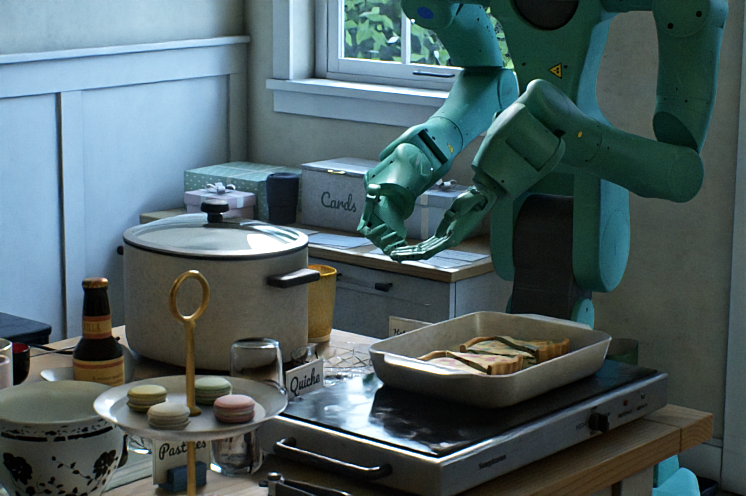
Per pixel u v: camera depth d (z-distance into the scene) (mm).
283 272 2474
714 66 2692
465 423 2061
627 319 4359
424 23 2945
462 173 4636
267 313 2466
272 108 5061
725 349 4187
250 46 5083
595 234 2821
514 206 2890
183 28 4910
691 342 4247
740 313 4126
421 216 4464
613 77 4283
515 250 2898
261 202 4725
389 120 4758
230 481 2044
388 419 2075
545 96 2504
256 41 5064
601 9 2737
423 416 2088
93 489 1924
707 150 4141
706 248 4181
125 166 4805
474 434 2020
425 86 4798
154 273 2485
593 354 2234
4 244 4518
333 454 2035
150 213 4818
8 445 1888
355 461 2013
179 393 1859
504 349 2271
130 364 2369
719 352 4199
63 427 1875
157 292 2486
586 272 2847
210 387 1811
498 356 2229
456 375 2094
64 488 1898
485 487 2029
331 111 4893
